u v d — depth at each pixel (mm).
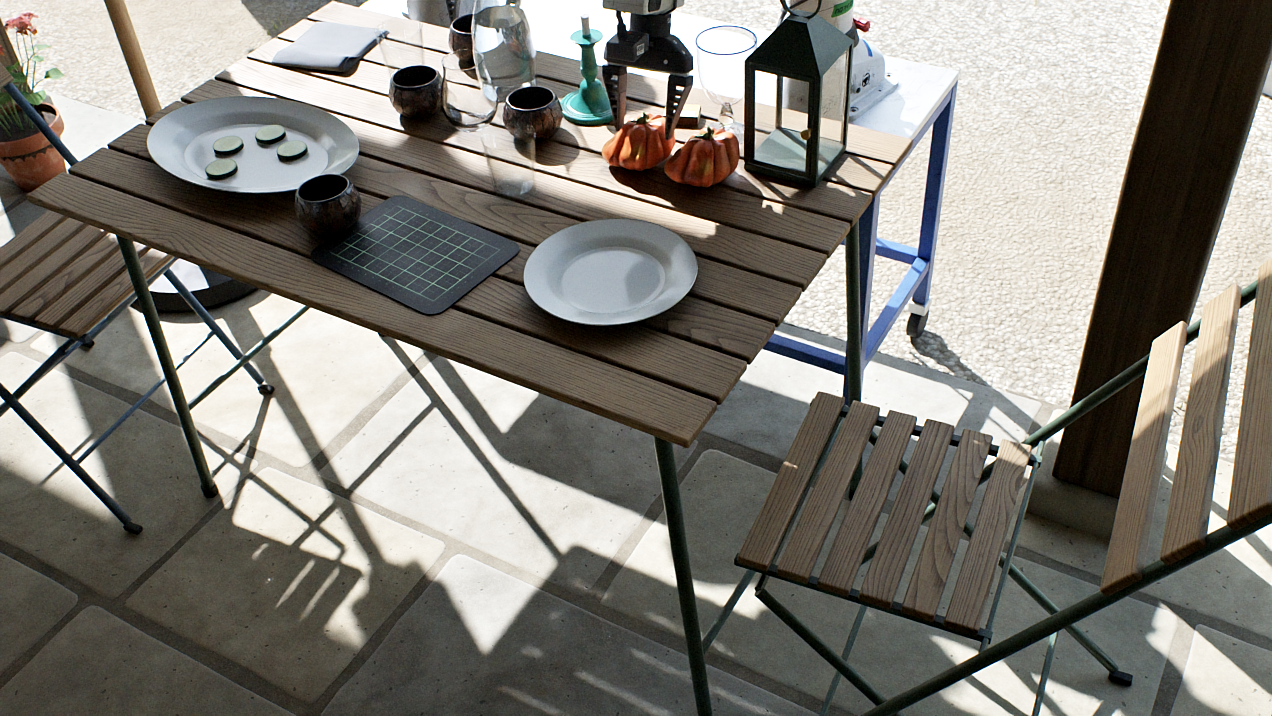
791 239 1625
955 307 2617
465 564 2171
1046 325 2559
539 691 1970
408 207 1727
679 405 1403
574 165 1787
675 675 1978
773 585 2100
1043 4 3612
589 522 2228
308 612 2113
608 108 1881
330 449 2406
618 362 1465
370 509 2283
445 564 2176
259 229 1711
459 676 2000
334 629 2083
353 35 2116
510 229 1677
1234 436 2297
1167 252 1781
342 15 2193
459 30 2048
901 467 1824
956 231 2816
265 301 2766
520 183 1760
